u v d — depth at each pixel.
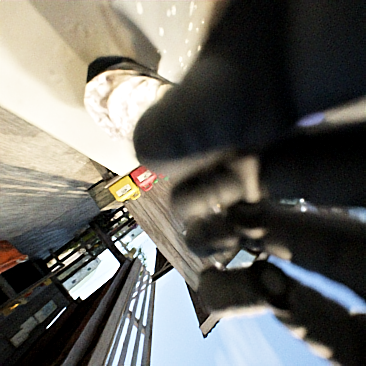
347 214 0.085
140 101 0.067
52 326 2.340
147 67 0.070
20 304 2.038
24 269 2.577
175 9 0.052
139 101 0.066
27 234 1.466
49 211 1.381
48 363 1.514
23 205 0.995
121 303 2.033
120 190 1.149
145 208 1.422
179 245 1.460
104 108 0.058
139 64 0.065
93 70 0.054
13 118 0.497
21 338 1.908
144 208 1.419
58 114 0.060
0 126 0.487
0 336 1.748
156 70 0.075
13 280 2.303
